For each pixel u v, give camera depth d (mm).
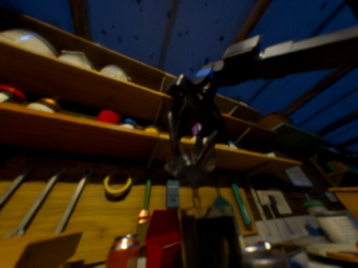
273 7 893
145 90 599
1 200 324
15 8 779
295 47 159
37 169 410
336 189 550
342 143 2786
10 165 389
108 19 859
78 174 449
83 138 414
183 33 960
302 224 797
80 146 454
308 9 921
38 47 531
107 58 716
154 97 636
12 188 346
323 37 144
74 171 450
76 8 729
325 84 1374
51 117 327
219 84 254
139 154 540
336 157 1794
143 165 592
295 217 816
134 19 872
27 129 359
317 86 1436
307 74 1346
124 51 1016
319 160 1742
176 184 549
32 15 809
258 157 668
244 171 866
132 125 544
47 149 455
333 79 1321
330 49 141
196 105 189
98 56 704
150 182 514
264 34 1018
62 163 450
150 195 507
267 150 1256
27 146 430
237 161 696
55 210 370
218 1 842
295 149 1447
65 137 403
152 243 288
